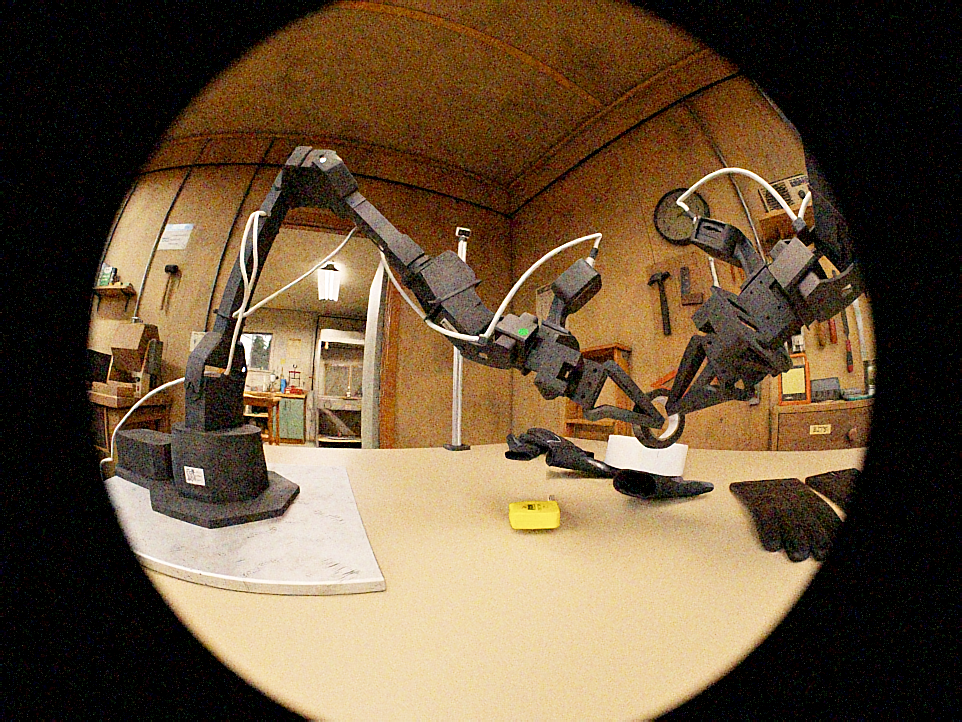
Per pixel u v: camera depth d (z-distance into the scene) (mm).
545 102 1348
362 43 788
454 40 869
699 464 461
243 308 231
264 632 78
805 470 244
